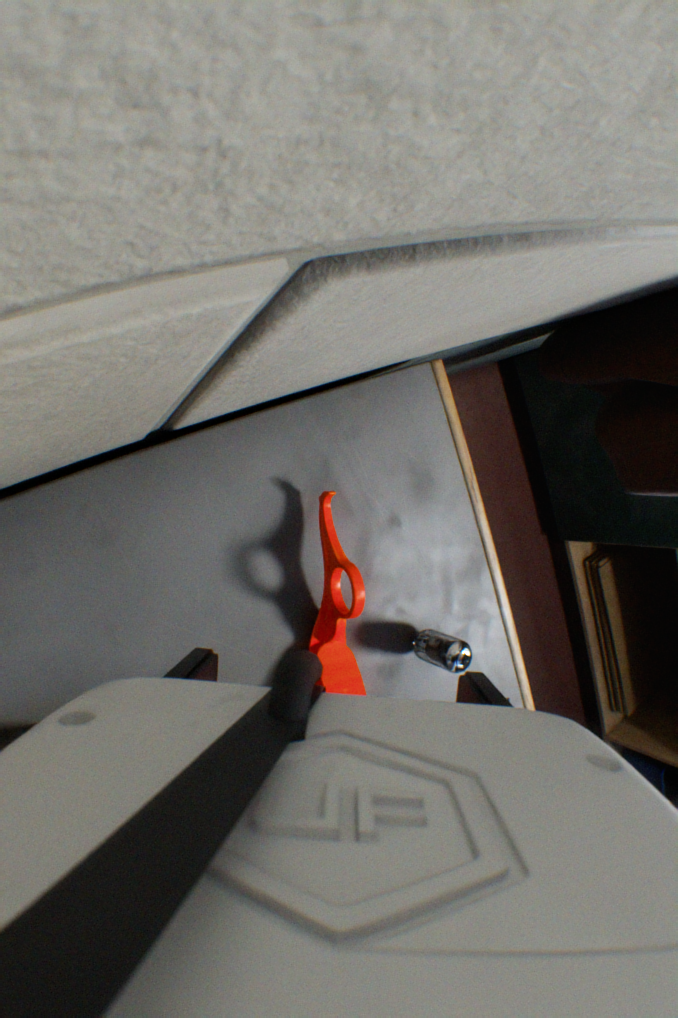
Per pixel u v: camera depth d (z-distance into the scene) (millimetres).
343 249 87
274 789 57
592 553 1661
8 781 53
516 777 65
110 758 61
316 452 305
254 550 289
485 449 1569
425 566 343
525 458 1651
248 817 53
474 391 1545
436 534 347
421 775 65
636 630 1680
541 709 1724
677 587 1836
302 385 278
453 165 55
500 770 67
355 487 318
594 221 100
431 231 79
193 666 138
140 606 261
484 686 142
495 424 1587
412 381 335
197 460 273
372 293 112
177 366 118
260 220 55
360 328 154
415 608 340
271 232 59
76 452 213
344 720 80
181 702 82
